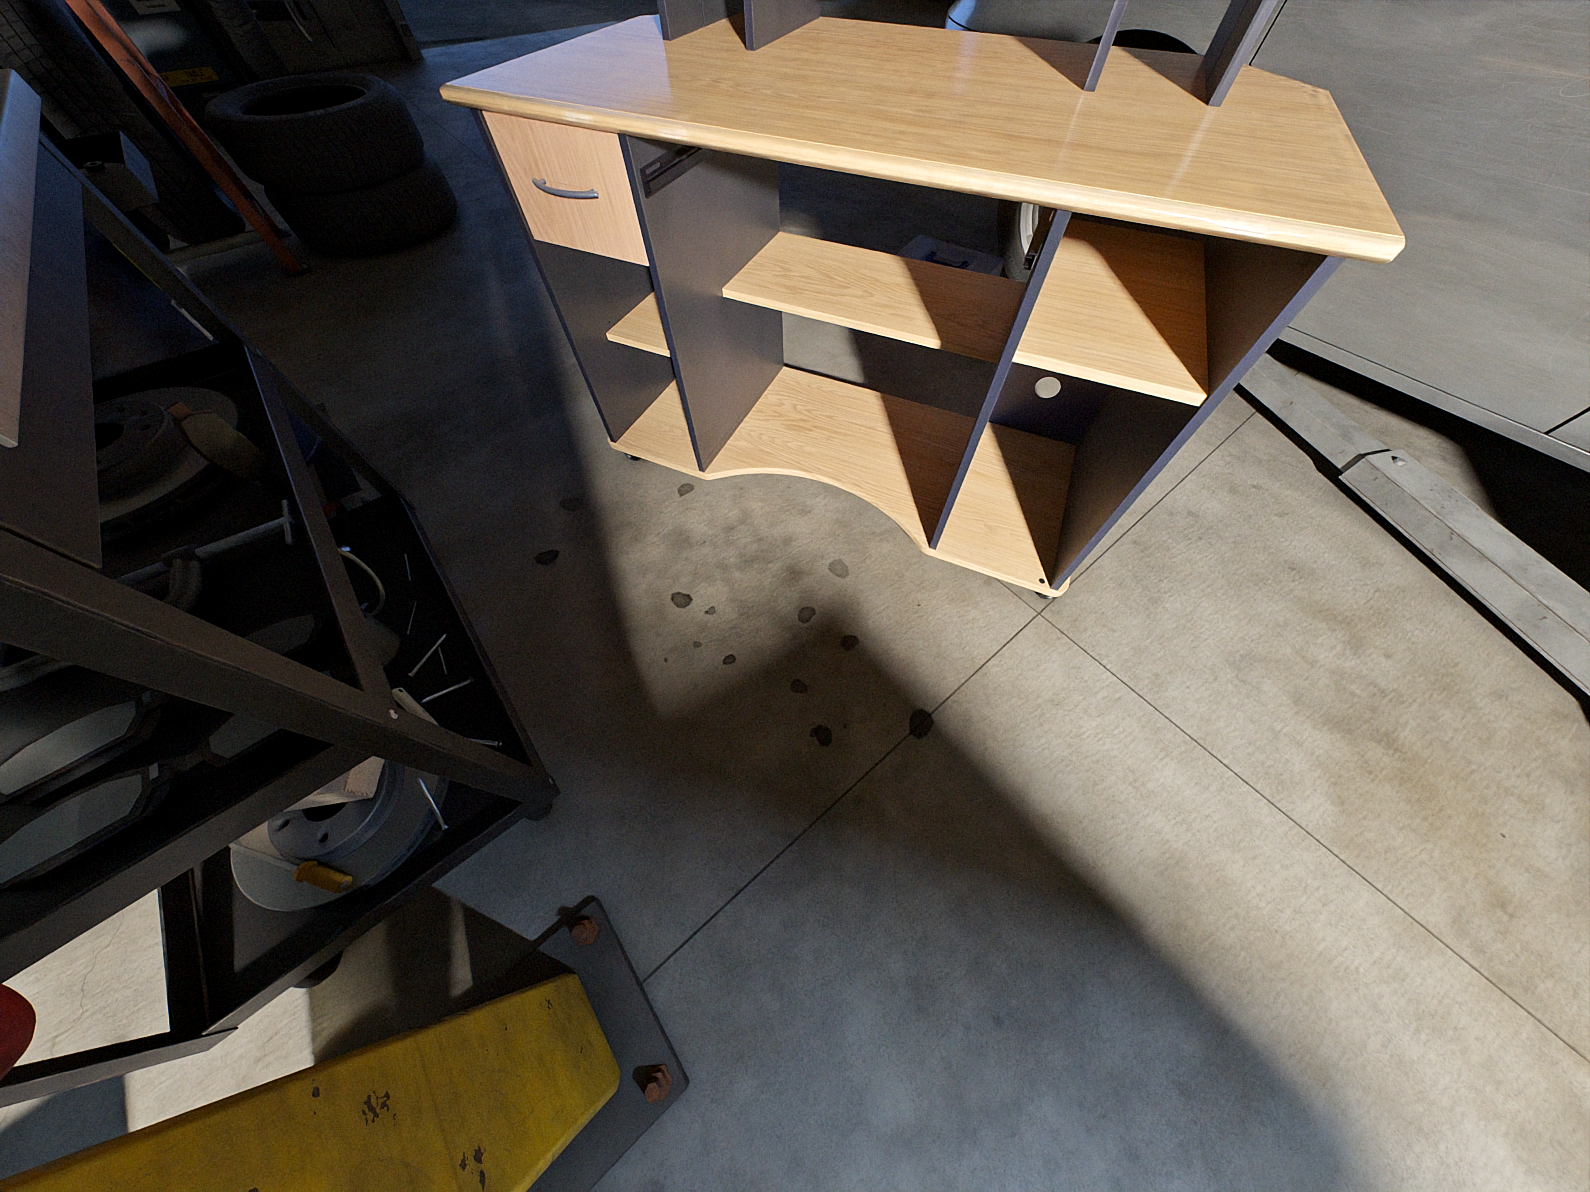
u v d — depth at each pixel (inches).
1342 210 19.15
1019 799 34.39
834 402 53.22
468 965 29.27
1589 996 28.73
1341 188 20.32
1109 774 35.33
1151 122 24.73
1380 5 36.43
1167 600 43.29
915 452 49.05
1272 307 21.80
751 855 32.45
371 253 77.22
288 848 26.37
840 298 38.74
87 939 29.86
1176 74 29.54
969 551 42.40
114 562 22.38
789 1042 27.49
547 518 48.05
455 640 35.12
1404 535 47.39
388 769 28.70
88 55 53.01
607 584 43.93
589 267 39.29
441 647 34.82
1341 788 34.89
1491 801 34.46
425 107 116.54
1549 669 39.90
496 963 29.33
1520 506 49.49
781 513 48.54
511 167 30.51
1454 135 36.72
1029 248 23.79
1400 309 43.72
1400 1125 25.84
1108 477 35.80
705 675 39.28
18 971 14.45
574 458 52.59
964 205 87.97
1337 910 30.95
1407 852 32.72
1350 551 46.31
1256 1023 28.01
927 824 33.51
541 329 65.90
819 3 36.99
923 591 43.68
